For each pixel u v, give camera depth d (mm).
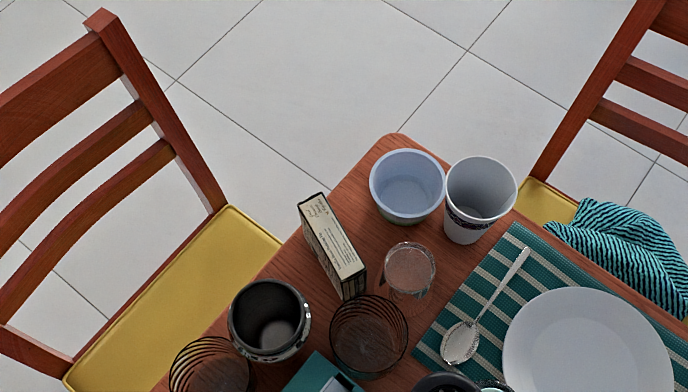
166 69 1822
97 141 852
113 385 1013
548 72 1809
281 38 1865
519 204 1144
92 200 913
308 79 1804
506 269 782
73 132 1737
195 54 1843
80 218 908
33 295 1546
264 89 1791
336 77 1807
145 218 1629
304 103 1771
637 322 735
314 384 671
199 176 1043
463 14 1898
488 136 1723
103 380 1018
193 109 1765
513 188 707
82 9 1915
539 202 1145
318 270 786
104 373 1023
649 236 1098
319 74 1811
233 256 1107
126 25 1889
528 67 1817
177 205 1644
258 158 1700
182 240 1603
